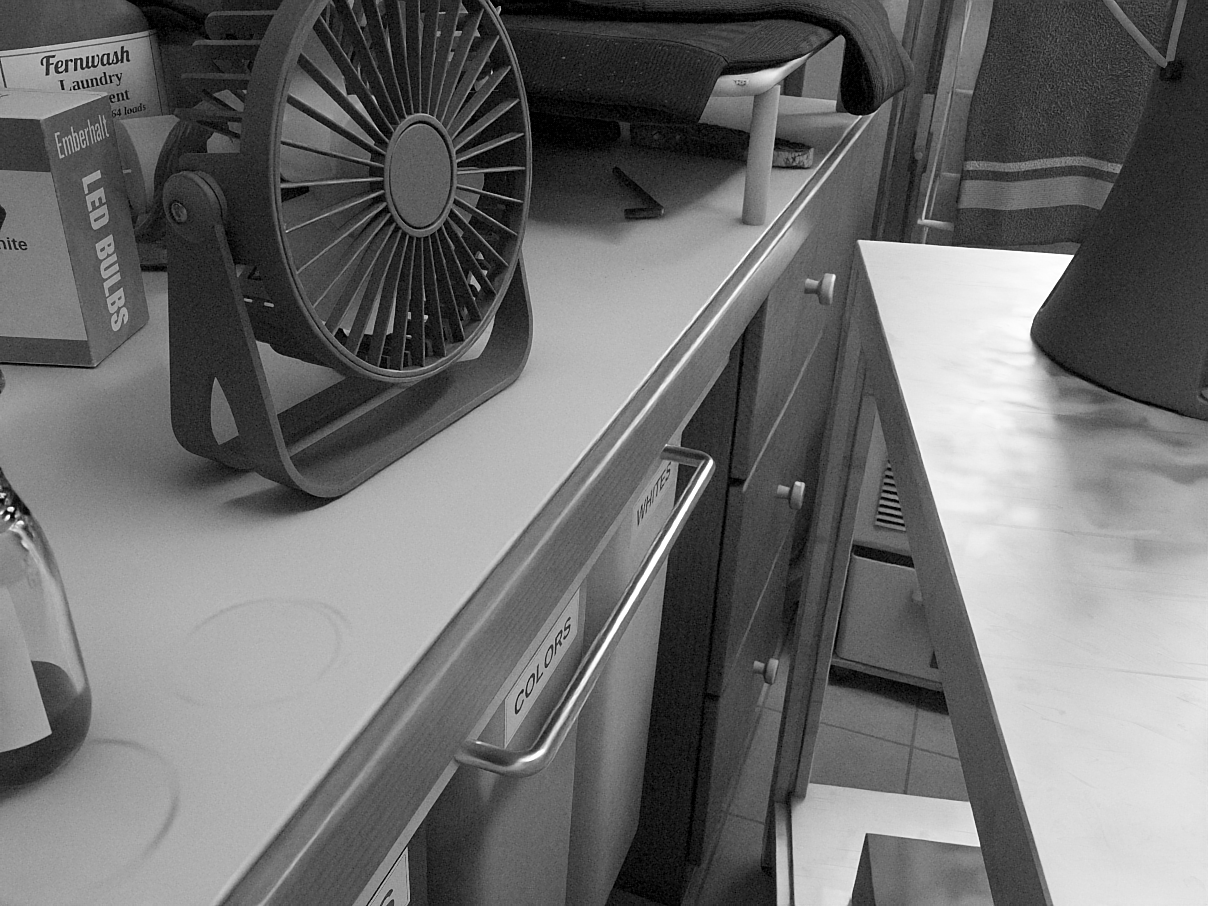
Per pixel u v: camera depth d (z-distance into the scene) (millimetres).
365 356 417
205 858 259
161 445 444
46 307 493
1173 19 677
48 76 680
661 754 1193
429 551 382
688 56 671
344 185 398
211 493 411
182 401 395
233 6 369
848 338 989
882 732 1593
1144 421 656
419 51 393
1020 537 531
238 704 308
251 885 253
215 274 357
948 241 1964
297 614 346
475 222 510
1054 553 519
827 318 1695
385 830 303
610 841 1008
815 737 1227
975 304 836
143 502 404
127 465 428
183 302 371
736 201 830
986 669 438
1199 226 650
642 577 604
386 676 321
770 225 776
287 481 392
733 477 1003
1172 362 666
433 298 434
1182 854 356
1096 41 1397
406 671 325
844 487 1072
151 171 688
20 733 263
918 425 639
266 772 285
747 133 1001
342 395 482
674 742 1178
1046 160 1478
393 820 307
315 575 366
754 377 948
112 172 514
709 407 974
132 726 298
